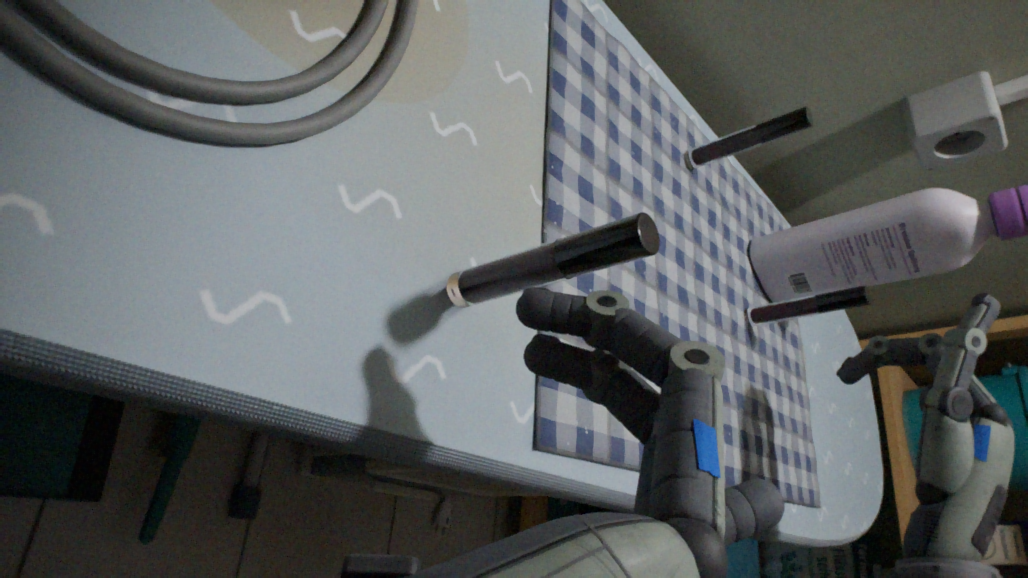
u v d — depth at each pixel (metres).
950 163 0.588
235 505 1.002
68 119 0.170
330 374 0.217
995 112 0.523
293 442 1.133
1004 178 0.673
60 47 0.172
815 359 0.663
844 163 0.675
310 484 1.141
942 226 0.467
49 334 0.157
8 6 0.164
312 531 1.124
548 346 0.213
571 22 0.400
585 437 0.317
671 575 0.120
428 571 0.115
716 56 0.554
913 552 0.372
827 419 0.652
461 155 0.294
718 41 0.538
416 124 0.275
